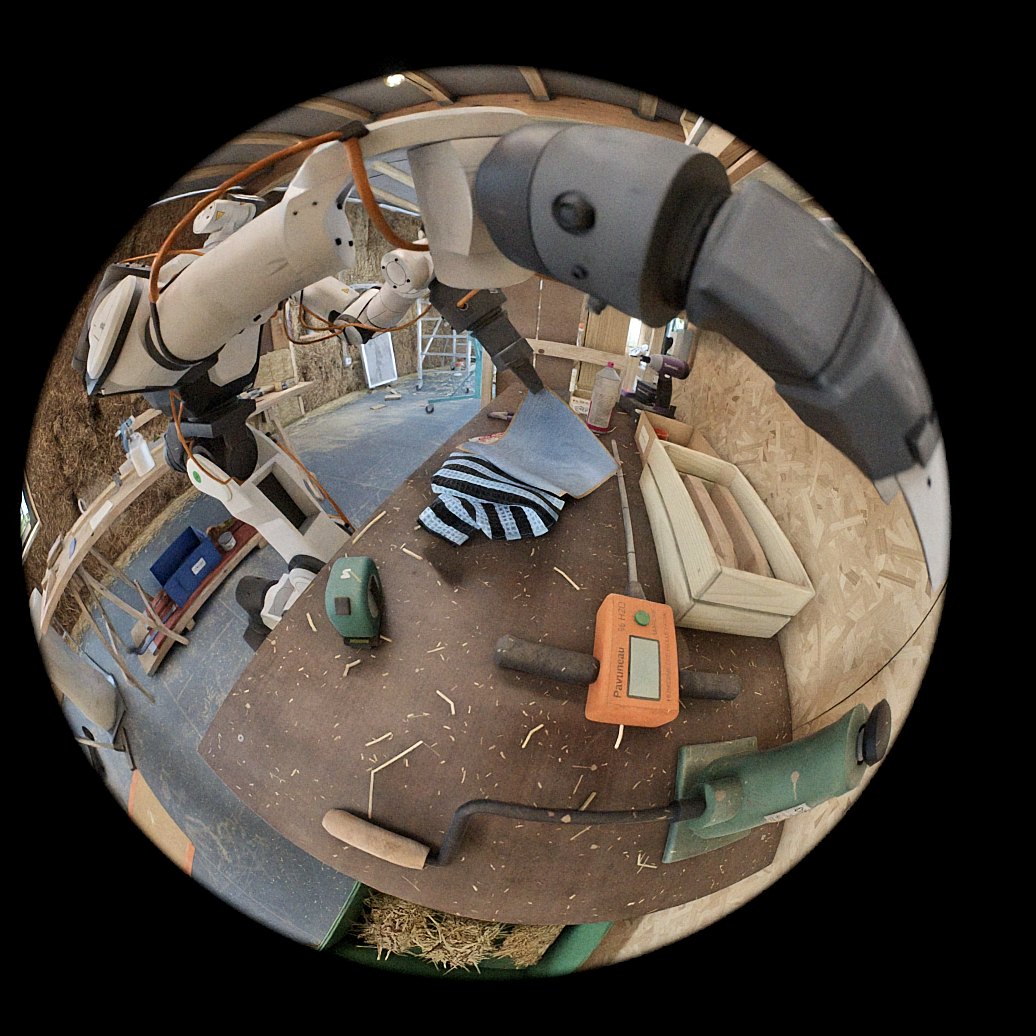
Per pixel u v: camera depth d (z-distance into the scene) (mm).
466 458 466
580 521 414
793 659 196
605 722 200
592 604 301
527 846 116
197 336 80
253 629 817
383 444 2384
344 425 2765
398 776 159
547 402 416
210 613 971
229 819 289
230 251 53
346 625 221
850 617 117
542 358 1092
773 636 243
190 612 876
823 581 182
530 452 507
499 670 241
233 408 376
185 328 69
